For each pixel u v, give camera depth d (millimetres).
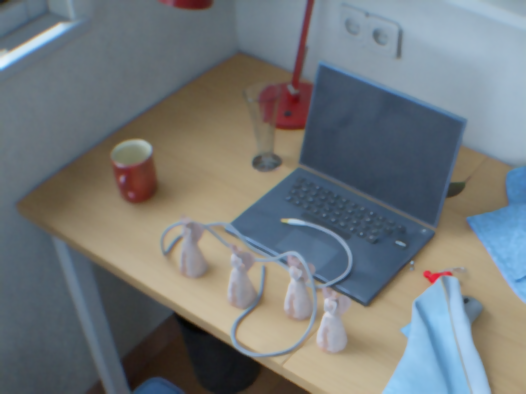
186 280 1439
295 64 1715
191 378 2207
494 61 1579
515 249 1536
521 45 1521
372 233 1528
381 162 1539
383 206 1580
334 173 1600
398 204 1559
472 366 1350
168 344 2277
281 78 1861
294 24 1790
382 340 1389
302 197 1576
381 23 1648
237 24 1884
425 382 1315
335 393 1313
